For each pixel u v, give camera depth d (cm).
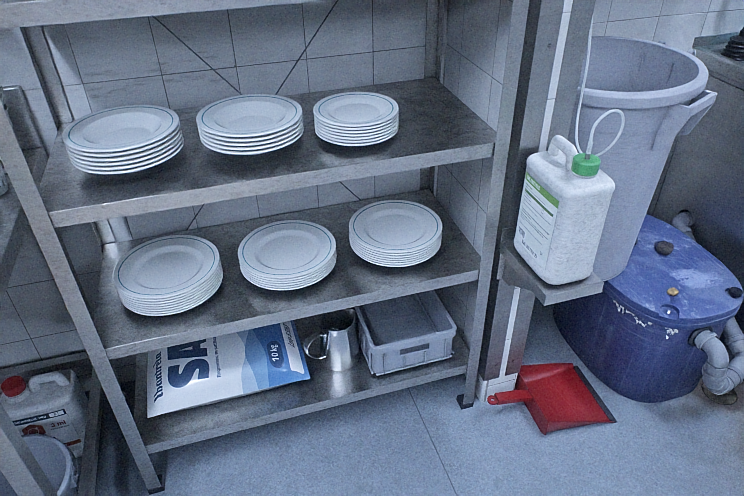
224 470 164.8
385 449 169.7
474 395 185.4
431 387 188.3
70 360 170.9
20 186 101.2
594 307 182.4
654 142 141.2
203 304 138.7
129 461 167.5
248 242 149.3
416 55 156.7
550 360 197.1
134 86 139.6
